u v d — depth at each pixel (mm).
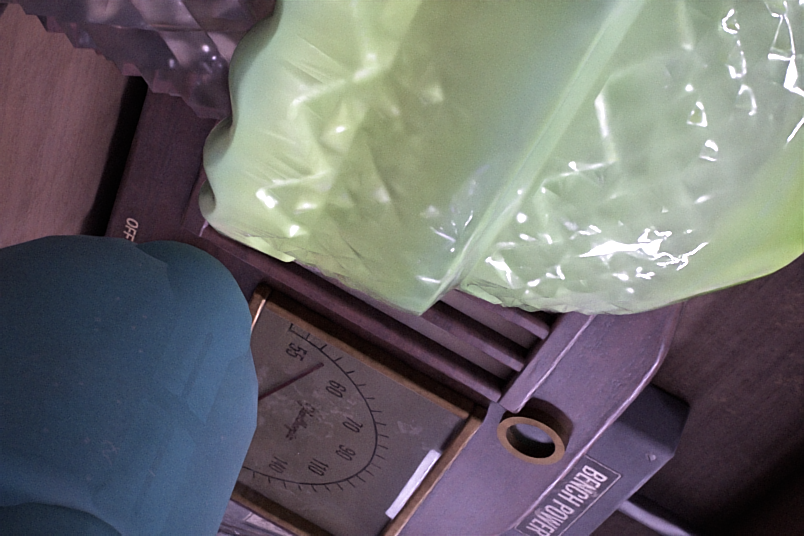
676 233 150
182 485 94
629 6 130
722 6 132
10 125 414
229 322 102
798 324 875
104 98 499
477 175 139
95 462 89
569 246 152
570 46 129
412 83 135
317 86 137
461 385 553
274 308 552
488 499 597
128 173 543
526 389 528
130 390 93
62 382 92
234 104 142
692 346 926
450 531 624
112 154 557
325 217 154
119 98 519
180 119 511
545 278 159
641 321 493
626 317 495
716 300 888
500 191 140
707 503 1039
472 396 555
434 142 138
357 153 143
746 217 148
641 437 943
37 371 92
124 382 93
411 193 144
